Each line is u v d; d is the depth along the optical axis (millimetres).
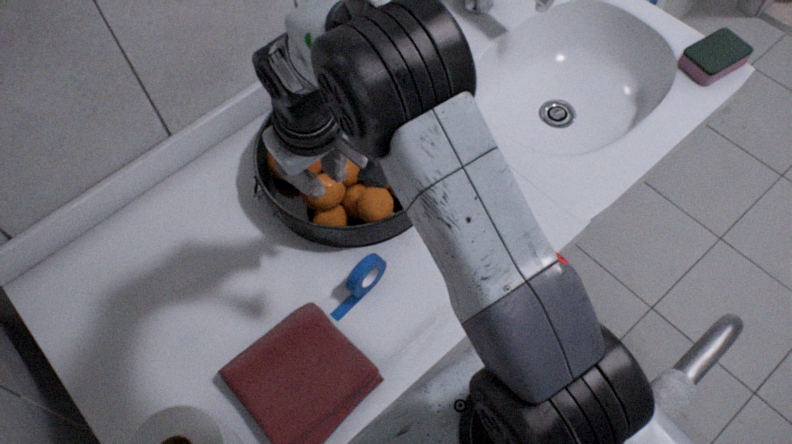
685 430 1533
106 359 844
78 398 820
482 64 1110
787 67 2085
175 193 972
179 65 882
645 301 1701
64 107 803
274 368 808
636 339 1650
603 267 1757
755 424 1533
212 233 934
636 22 1130
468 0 1126
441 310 859
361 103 319
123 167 926
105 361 843
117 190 932
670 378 821
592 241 1797
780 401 1557
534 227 353
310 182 717
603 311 1692
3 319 963
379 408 798
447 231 340
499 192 346
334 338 826
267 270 900
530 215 353
